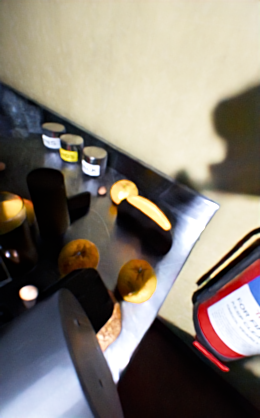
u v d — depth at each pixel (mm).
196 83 344
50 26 486
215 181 412
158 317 935
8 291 270
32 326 63
